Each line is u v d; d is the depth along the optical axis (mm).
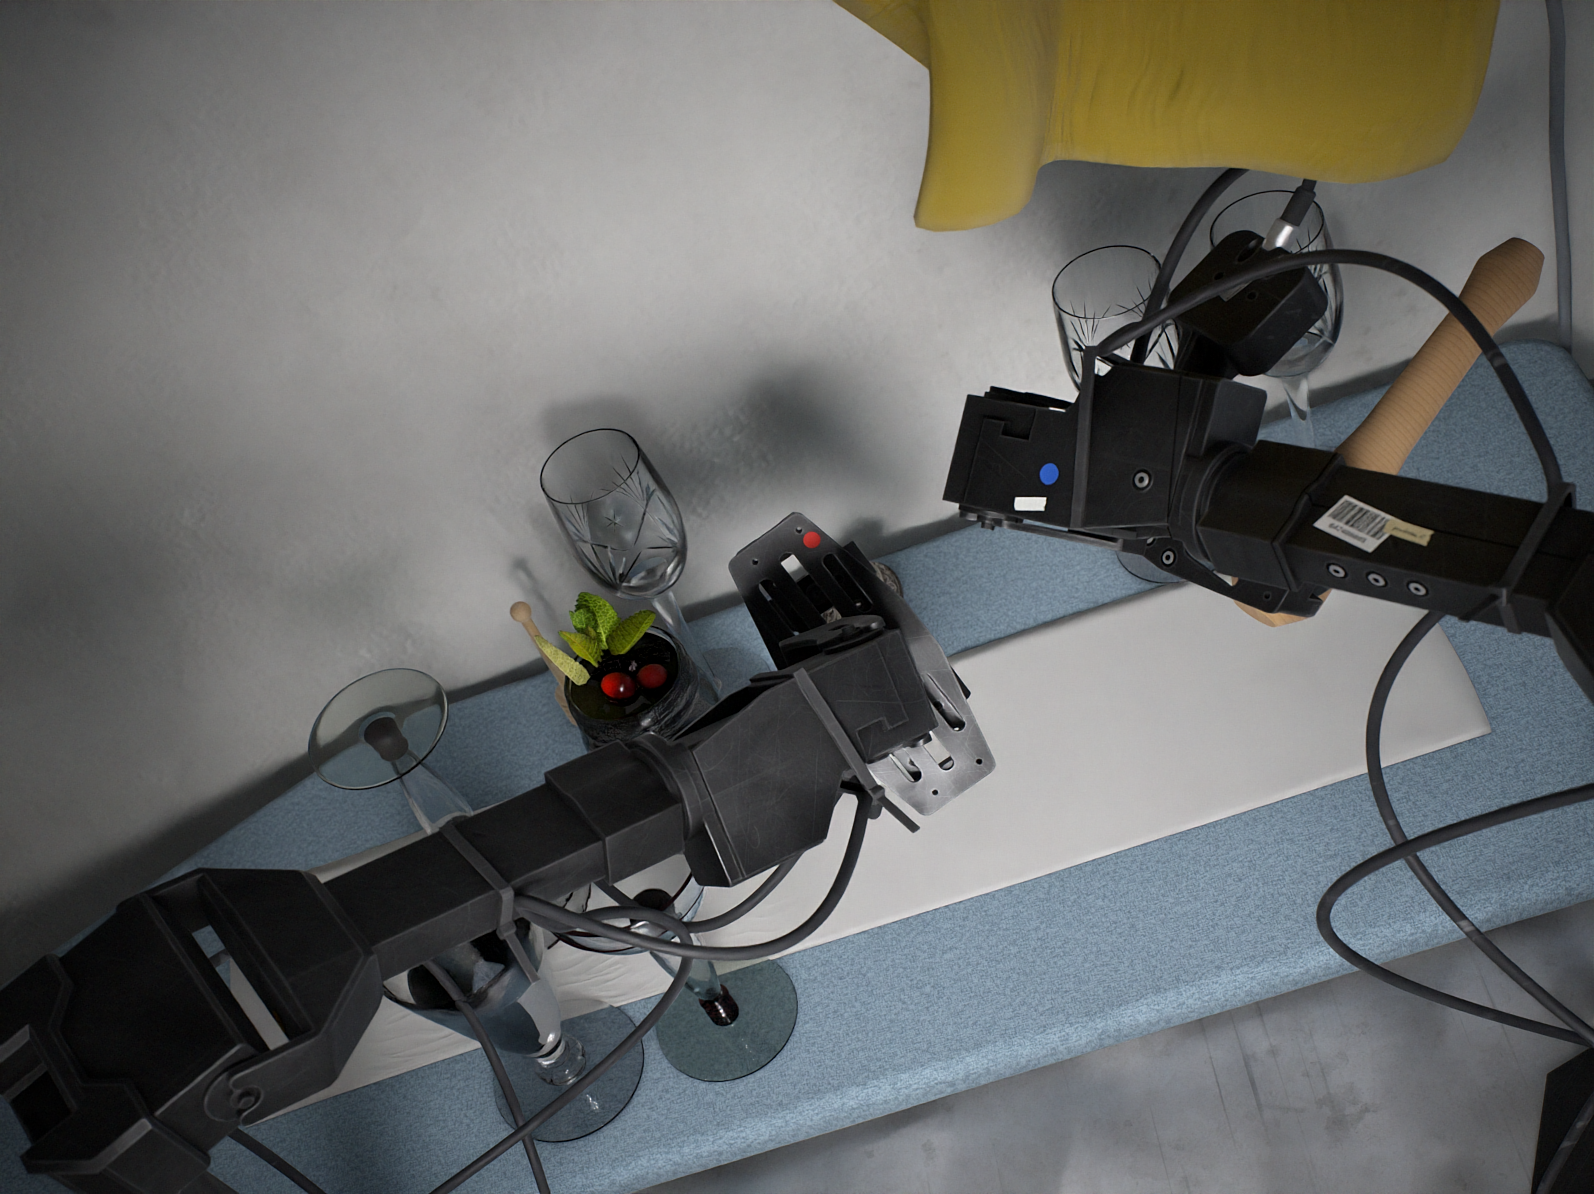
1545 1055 1062
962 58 735
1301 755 1161
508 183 1133
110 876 1509
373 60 1068
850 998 1161
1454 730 1140
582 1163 1152
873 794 872
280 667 1379
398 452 1260
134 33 1037
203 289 1154
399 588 1343
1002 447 859
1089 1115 1119
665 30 1080
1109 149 806
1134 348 853
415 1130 1198
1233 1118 1093
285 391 1214
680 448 1292
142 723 1398
